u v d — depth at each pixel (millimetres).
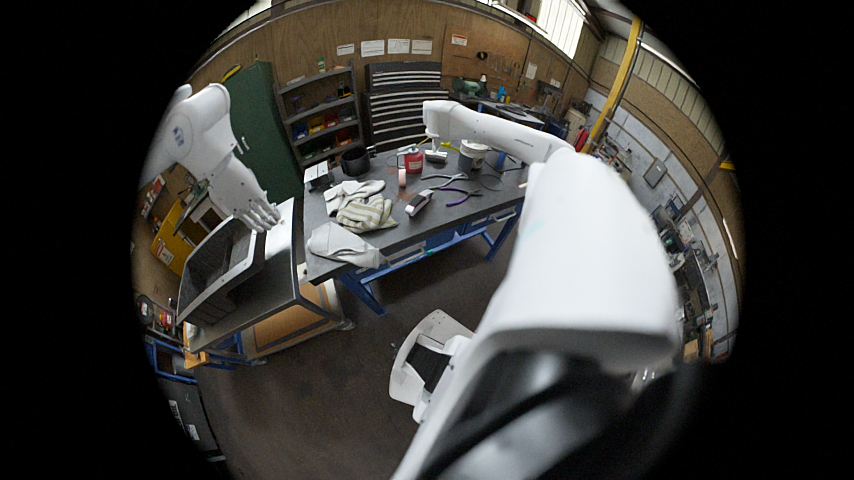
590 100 2538
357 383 942
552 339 52
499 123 310
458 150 875
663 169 1477
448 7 648
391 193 649
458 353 265
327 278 483
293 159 1440
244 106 492
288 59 548
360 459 598
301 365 916
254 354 653
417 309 1274
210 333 266
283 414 634
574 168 81
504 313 66
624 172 2594
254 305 410
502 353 88
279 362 871
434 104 326
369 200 607
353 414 809
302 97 1072
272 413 594
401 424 823
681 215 1338
